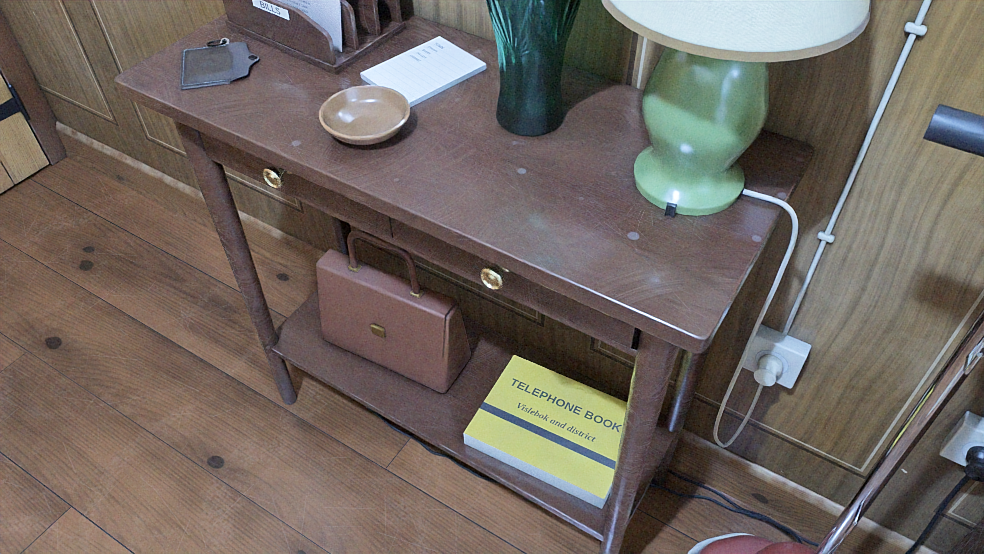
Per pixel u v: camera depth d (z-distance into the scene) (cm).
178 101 101.8
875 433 121.0
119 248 196.8
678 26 65.6
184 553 142.5
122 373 170.2
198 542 143.9
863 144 91.4
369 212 100.5
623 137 96.2
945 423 112.2
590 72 106.8
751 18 63.4
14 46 197.6
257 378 169.1
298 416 162.4
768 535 144.3
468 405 140.4
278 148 94.9
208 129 99.9
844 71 87.7
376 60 108.4
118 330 178.5
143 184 207.4
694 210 85.6
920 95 84.9
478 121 98.6
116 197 210.1
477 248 84.6
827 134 93.7
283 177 106.6
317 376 145.7
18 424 161.5
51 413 163.3
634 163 90.8
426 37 112.6
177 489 151.2
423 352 137.5
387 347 141.6
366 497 149.9
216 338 176.8
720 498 149.4
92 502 149.5
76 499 149.9
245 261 132.5
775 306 115.5
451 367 139.3
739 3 63.0
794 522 144.3
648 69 101.5
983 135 59.5
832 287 107.7
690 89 76.4
